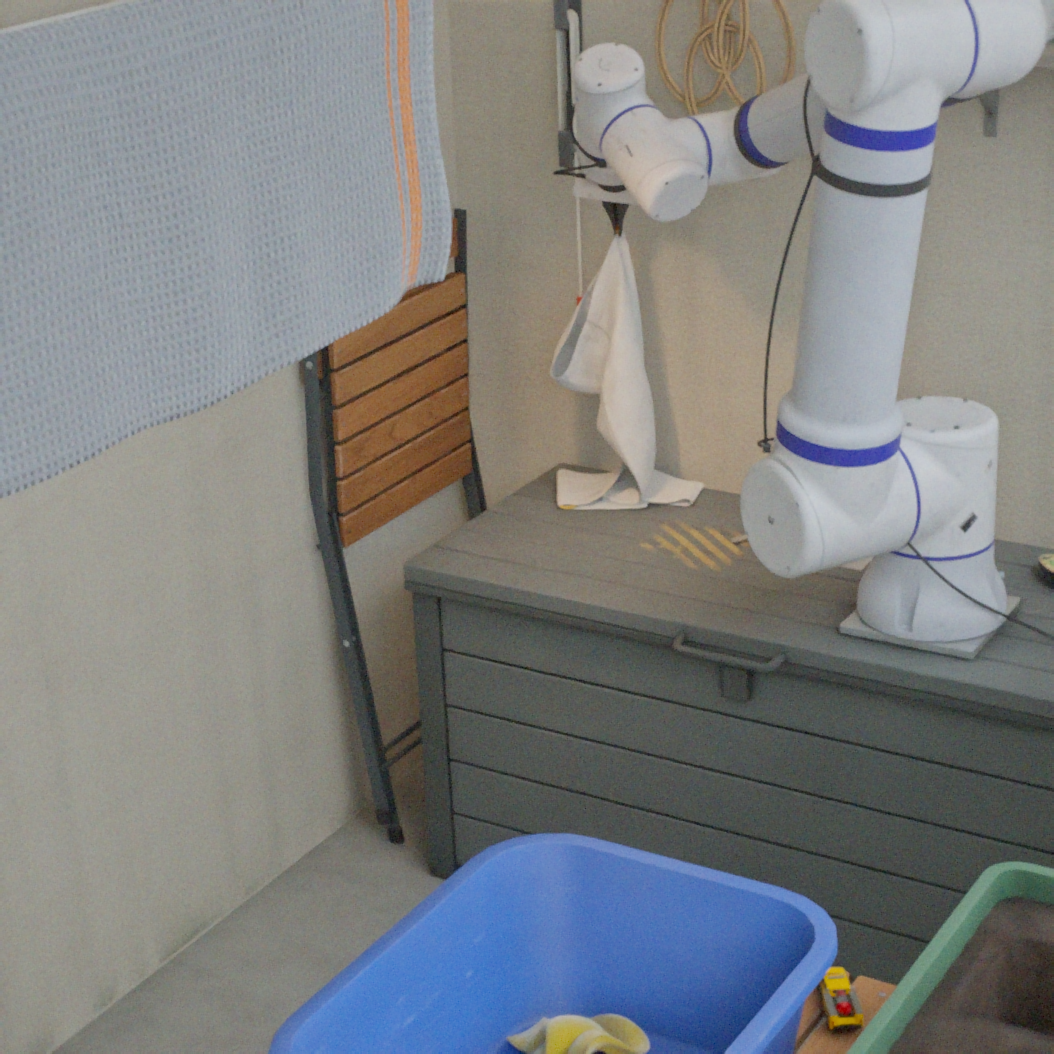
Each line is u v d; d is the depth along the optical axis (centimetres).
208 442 317.5
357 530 344.7
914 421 288.1
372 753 351.4
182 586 317.9
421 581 326.9
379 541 360.1
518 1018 186.9
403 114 149.3
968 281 321.6
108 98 124.5
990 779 290.2
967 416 289.0
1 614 286.6
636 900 182.8
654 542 331.2
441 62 352.4
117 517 303.1
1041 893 178.9
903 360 331.4
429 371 354.0
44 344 122.7
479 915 181.9
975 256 319.7
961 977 169.9
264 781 343.6
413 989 174.4
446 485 365.0
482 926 182.3
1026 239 314.7
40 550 290.9
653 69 336.1
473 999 181.5
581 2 338.1
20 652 290.9
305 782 353.4
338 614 344.7
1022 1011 174.9
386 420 346.6
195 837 330.6
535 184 354.3
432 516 372.8
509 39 347.4
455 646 330.3
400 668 372.1
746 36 322.4
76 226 123.6
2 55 117.3
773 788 309.0
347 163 144.5
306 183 141.1
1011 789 289.0
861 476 275.5
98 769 308.6
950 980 169.5
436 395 357.3
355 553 354.7
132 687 312.0
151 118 127.7
